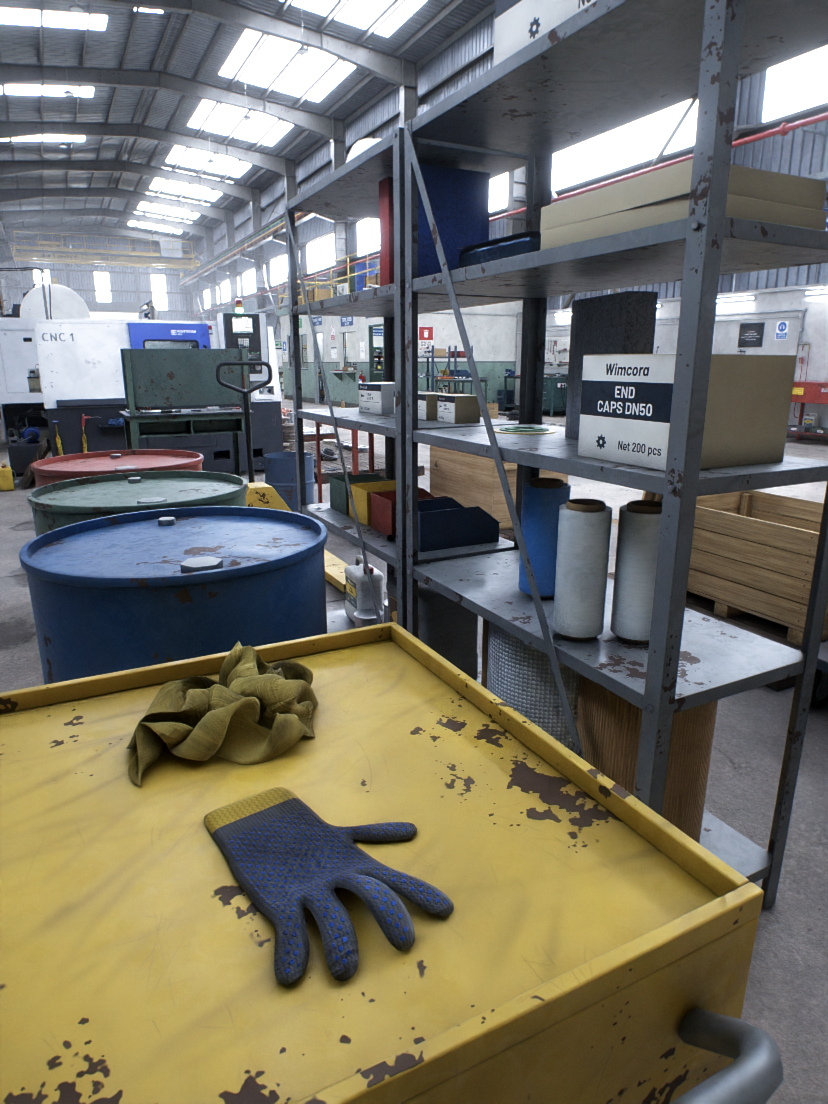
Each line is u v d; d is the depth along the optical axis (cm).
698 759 147.7
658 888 51.7
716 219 103.0
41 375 678.7
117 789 64.0
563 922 48.6
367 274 1689.7
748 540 289.5
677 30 120.1
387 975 44.4
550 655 149.9
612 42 125.0
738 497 352.4
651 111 159.9
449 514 224.8
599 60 132.7
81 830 58.3
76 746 71.2
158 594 111.9
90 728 74.8
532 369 212.7
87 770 67.0
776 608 281.6
